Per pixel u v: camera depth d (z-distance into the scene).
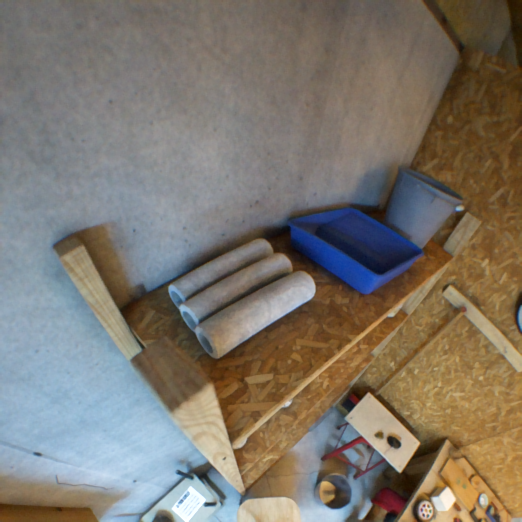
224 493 1.840
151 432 0.797
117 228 0.253
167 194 0.262
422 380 1.273
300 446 2.058
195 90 0.141
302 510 1.872
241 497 1.847
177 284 0.327
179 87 0.128
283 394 0.347
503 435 1.022
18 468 0.382
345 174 0.450
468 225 0.539
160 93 0.125
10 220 0.133
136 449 0.793
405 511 1.168
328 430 2.144
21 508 0.437
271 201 0.407
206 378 0.153
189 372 0.153
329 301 0.433
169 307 0.380
